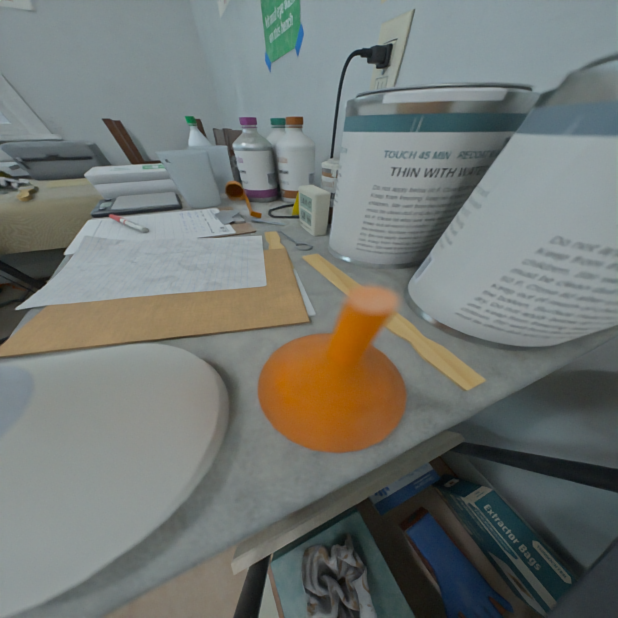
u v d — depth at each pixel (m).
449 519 0.594
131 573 0.093
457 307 0.175
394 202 0.208
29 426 0.072
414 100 0.146
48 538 0.072
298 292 0.240
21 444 0.069
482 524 0.490
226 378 0.166
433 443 0.442
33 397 0.077
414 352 0.184
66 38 0.852
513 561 0.445
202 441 0.113
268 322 0.205
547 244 0.111
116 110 1.052
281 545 0.328
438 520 0.545
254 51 0.630
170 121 1.151
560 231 0.105
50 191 0.809
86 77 0.943
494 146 0.171
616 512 0.329
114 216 0.406
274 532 0.345
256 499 0.112
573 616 0.095
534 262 0.120
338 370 0.098
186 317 0.210
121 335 0.192
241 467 0.122
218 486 0.116
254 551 0.322
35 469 0.070
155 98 1.065
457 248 0.158
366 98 0.162
